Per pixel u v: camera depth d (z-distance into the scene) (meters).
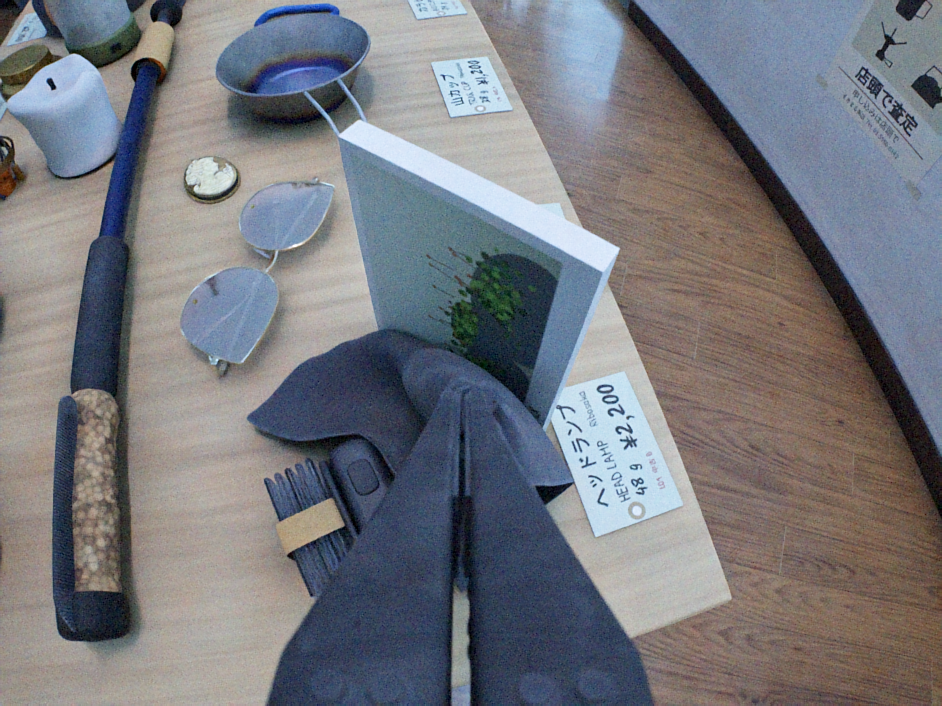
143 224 0.347
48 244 0.338
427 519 0.092
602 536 0.260
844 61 1.012
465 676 0.226
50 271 0.326
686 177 1.420
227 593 0.238
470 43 0.464
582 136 1.479
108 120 0.365
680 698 0.813
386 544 0.085
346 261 0.336
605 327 0.319
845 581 0.908
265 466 0.270
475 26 0.481
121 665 0.215
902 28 0.841
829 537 0.953
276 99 0.359
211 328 0.292
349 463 0.238
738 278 1.256
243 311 0.298
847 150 1.088
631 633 0.237
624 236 1.301
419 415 0.283
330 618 0.069
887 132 0.958
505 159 0.386
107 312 0.281
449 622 0.074
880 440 1.058
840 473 1.019
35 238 0.341
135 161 0.353
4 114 0.419
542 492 0.265
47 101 0.313
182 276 0.326
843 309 1.210
